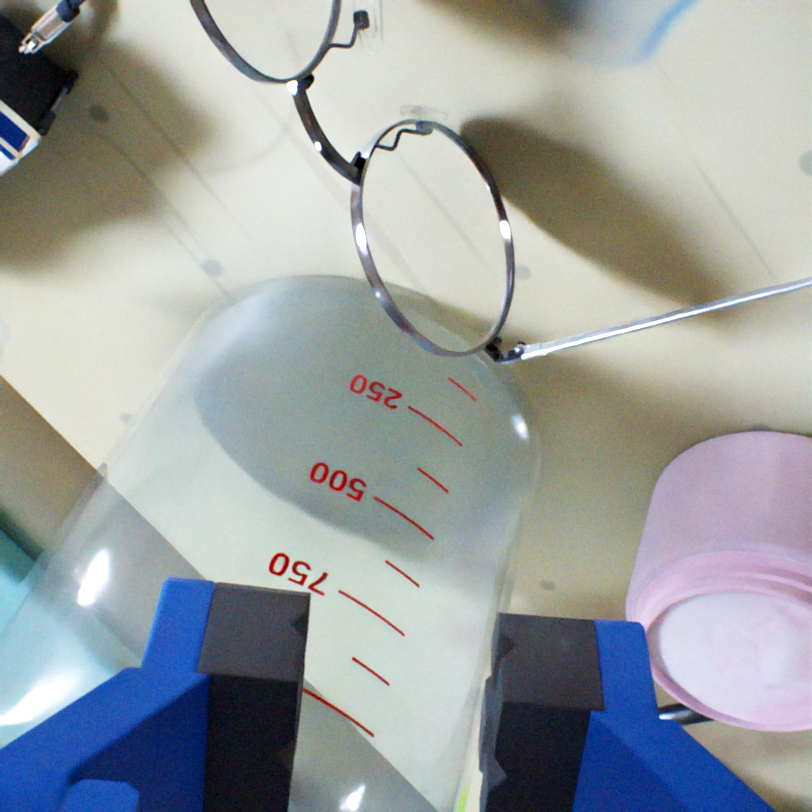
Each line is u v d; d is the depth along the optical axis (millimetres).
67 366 484
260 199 418
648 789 150
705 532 406
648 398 429
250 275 438
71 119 417
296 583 355
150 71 400
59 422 503
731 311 401
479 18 364
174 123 409
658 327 411
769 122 362
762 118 362
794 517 403
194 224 431
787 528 400
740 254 389
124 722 148
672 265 397
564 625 169
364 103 389
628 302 408
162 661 157
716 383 419
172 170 420
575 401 437
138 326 464
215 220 428
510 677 161
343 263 426
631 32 356
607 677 162
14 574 535
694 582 403
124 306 460
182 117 407
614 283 405
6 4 398
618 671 163
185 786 159
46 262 456
